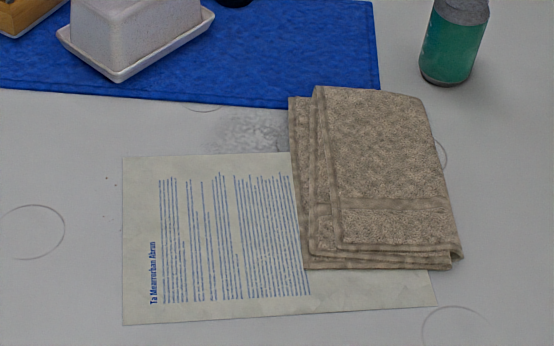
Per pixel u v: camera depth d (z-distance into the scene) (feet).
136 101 3.072
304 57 3.314
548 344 2.472
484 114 3.180
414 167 2.869
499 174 2.958
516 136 3.107
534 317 2.536
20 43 3.231
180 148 2.920
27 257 2.539
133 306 2.444
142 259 2.566
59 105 3.023
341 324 2.462
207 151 2.920
